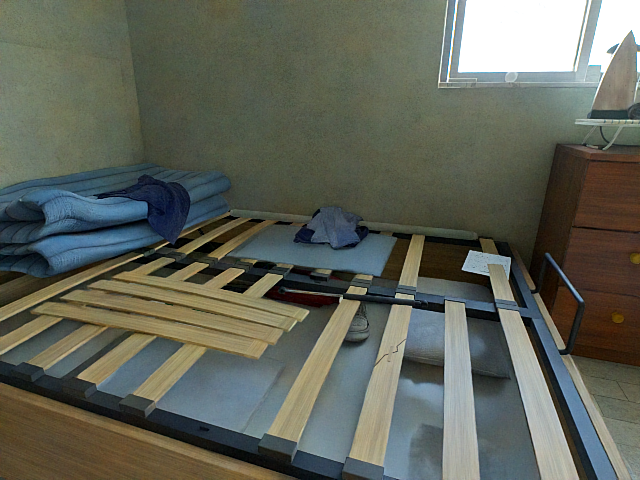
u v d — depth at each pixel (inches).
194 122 78.82
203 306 38.92
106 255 49.68
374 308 62.76
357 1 62.39
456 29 62.90
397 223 72.03
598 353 53.30
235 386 42.92
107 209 48.60
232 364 46.93
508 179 63.67
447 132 64.36
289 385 44.74
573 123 58.34
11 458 32.18
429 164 66.89
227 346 32.93
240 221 71.03
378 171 70.08
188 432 25.27
